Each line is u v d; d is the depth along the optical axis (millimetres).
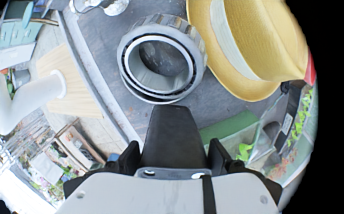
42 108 1627
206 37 126
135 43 92
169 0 110
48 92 245
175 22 70
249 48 70
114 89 201
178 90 128
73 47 172
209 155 89
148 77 153
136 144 105
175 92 133
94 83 211
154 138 114
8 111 96
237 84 146
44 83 228
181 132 122
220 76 143
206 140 170
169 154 92
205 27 118
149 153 95
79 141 1405
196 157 86
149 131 131
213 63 140
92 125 1423
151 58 163
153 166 80
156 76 159
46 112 1640
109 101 225
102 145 1605
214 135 169
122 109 218
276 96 124
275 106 134
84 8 127
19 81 998
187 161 83
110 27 146
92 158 1519
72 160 1080
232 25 72
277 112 137
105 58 175
